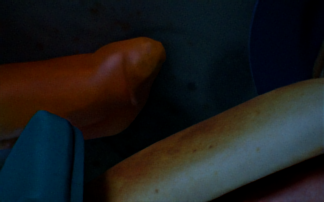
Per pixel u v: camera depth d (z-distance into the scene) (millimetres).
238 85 428
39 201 128
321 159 151
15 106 411
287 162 143
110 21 415
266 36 380
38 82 409
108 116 409
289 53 390
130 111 410
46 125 143
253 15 370
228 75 425
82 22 419
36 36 433
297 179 150
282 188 150
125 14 410
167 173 151
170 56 424
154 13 406
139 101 406
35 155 139
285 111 147
